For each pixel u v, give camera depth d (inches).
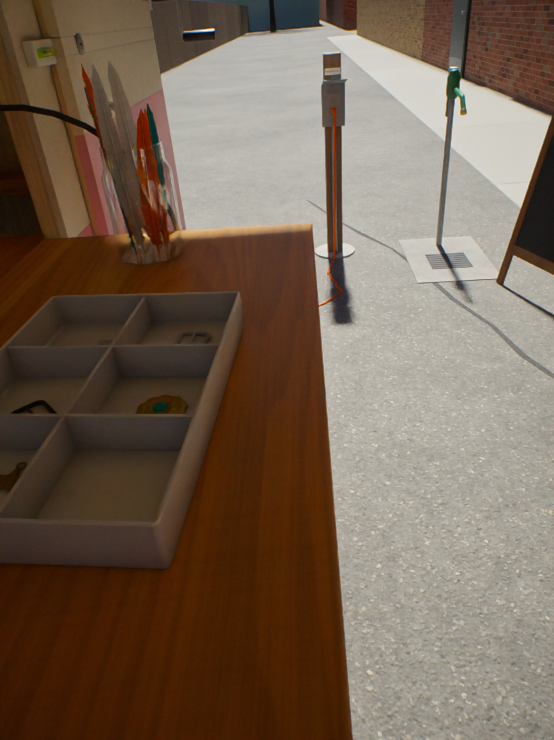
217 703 9.15
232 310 18.23
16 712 9.26
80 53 34.12
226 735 8.74
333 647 9.81
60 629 10.49
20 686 9.63
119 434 14.22
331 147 116.53
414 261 122.86
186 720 8.97
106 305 20.21
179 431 13.97
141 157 23.45
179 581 11.20
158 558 11.23
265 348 18.72
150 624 10.44
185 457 12.53
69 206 34.18
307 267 24.34
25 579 11.51
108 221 37.73
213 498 13.06
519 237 105.07
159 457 14.19
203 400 14.16
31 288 24.56
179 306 19.94
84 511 12.79
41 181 32.05
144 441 14.27
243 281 23.55
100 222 37.29
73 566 11.70
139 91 46.44
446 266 119.28
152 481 13.46
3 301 23.59
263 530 12.15
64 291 24.02
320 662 9.61
